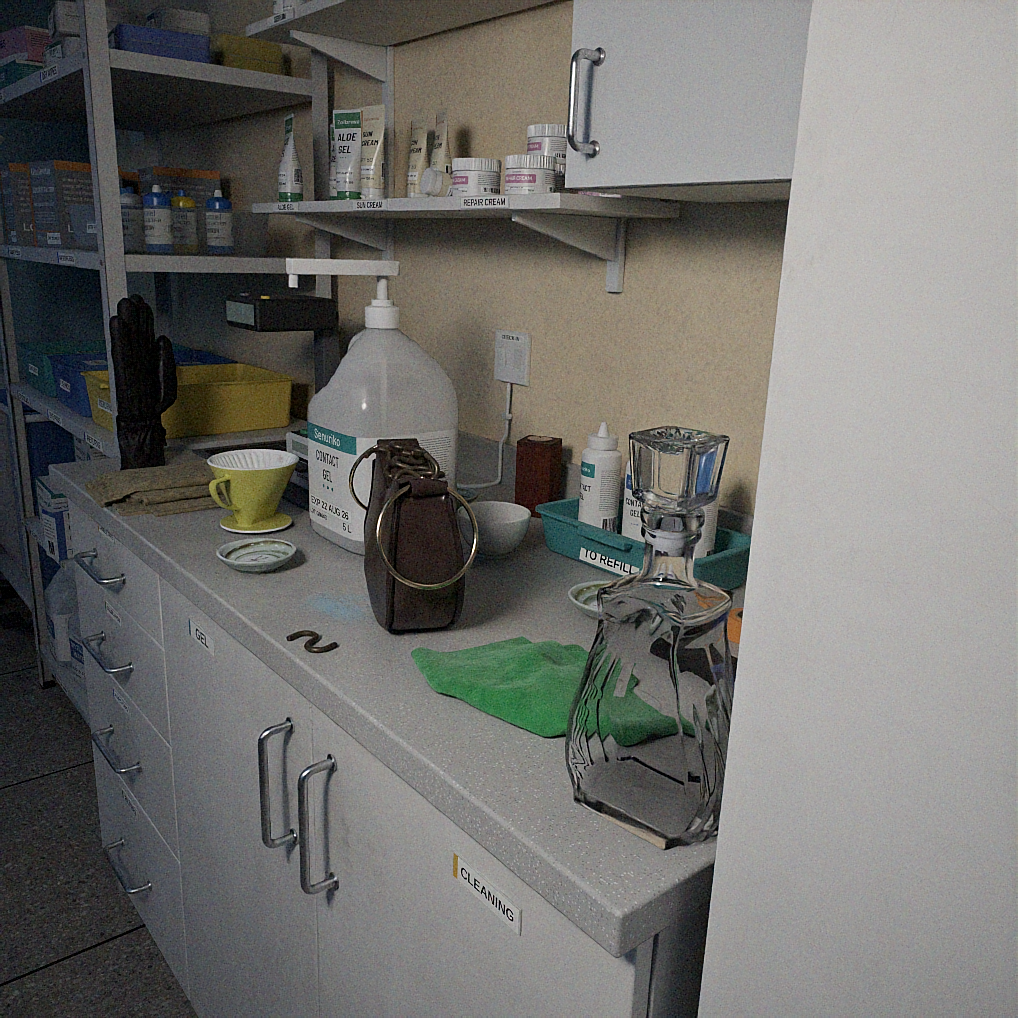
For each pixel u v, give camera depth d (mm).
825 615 495
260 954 1179
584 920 594
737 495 1216
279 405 1973
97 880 1899
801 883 534
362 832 891
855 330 457
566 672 824
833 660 495
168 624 1280
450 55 1551
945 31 404
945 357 425
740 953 579
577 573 1161
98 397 1898
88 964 1680
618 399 1361
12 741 2404
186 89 1771
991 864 443
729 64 831
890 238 437
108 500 1359
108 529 1360
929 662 452
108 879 1903
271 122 2089
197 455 1716
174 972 1535
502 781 702
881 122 432
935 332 426
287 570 1135
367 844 886
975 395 416
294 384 2192
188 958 1453
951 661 444
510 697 790
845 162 449
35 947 1715
